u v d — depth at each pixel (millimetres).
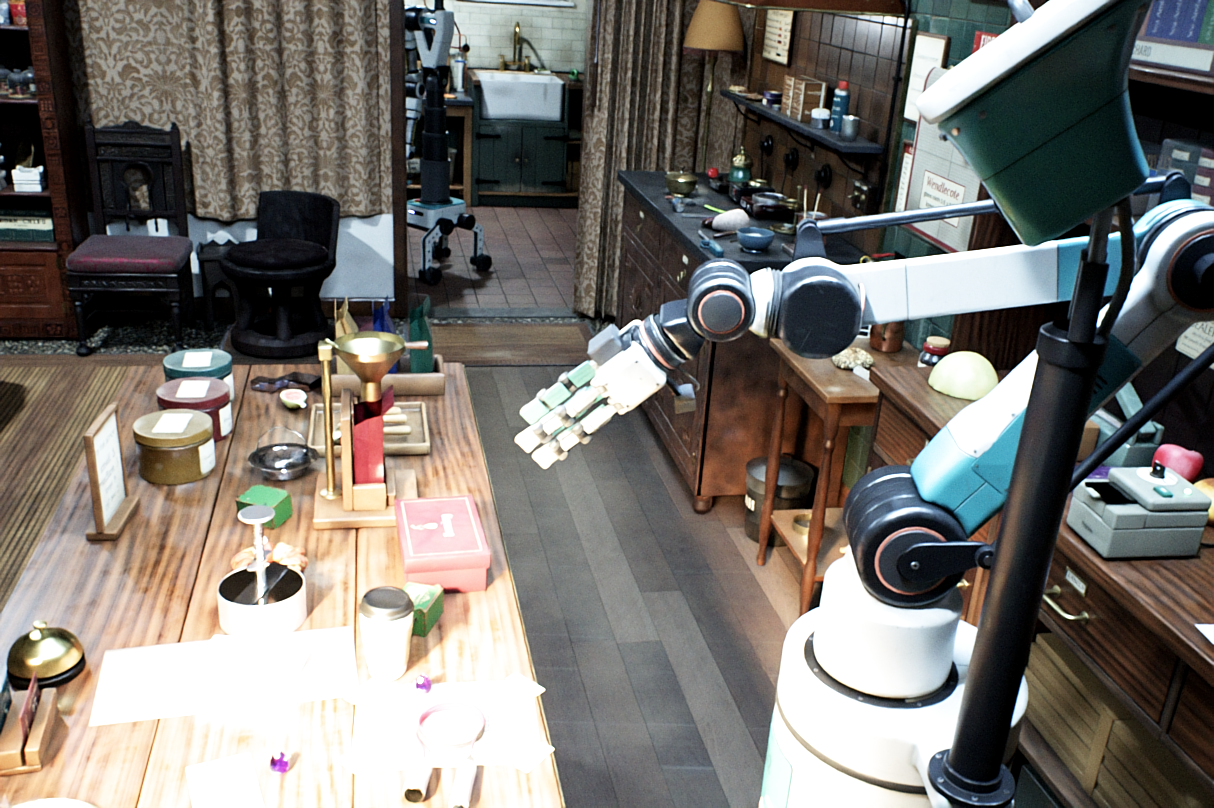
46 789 1171
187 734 1264
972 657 1114
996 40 938
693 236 3731
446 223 6107
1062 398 979
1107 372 1157
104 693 1320
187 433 1806
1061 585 1958
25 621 1443
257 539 1436
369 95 5131
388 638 1342
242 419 2074
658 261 4222
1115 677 1819
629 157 5454
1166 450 2068
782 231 3844
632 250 4640
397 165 5304
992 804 1130
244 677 1313
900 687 1269
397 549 1674
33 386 4474
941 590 1239
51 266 4860
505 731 1304
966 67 818
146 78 4911
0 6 4469
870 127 3602
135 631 1439
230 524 1711
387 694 1353
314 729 1286
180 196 5025
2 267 4826
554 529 3677
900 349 3280
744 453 3780
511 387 4819
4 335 4930
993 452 1191
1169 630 1656
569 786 2558
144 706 1303
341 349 1713
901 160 3399
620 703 2852
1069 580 1934
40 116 4621
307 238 5148
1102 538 1825
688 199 4284
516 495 3884
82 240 4998
